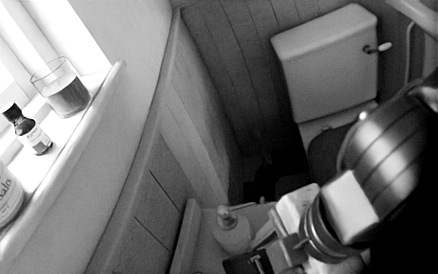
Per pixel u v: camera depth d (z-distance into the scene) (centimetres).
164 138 45.8
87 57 45.2
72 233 23.8
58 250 21.5
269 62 83.8
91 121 31.6
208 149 65.7
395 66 47.7
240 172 96.3
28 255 19.1
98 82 40.4
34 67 46.8
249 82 92.3
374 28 41.8
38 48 45.0
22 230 18.8
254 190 88.6
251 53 86.7
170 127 49.7
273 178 83.7
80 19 42.1
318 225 8.5
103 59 43.6
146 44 59.3
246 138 105.0
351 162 7.6
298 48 61.5
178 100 58.8
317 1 63.3
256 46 84.3
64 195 25.6
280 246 11.0
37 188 23.7
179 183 44.0
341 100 56.2
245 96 96.1
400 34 43.3
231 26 86.8
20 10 45.4
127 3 60.4
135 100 45.2
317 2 63.3
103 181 30.9
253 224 31.7
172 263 30.4
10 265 16.1
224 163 76.9
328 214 8.2
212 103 87.3
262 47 83.2
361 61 47.7
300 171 77.5
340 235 6.4
